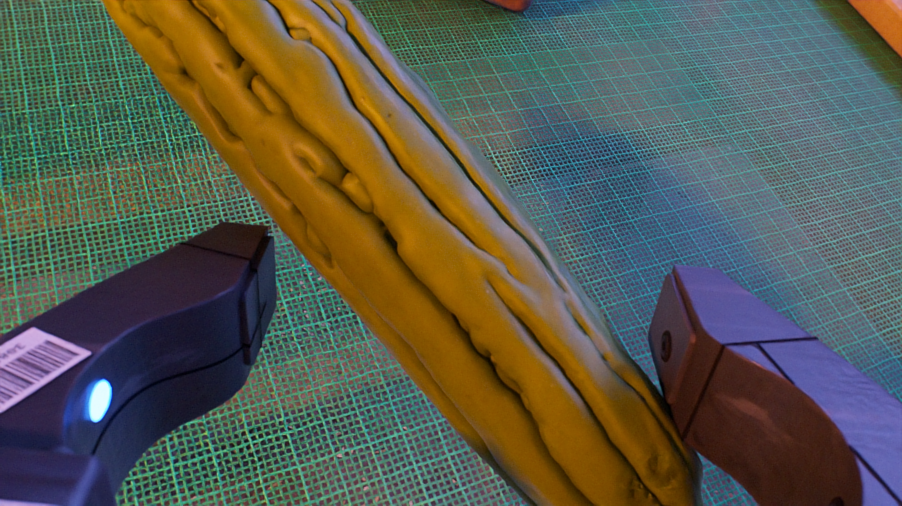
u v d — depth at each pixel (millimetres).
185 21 125
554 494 120
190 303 109
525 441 119
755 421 113
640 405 121
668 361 129
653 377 261
